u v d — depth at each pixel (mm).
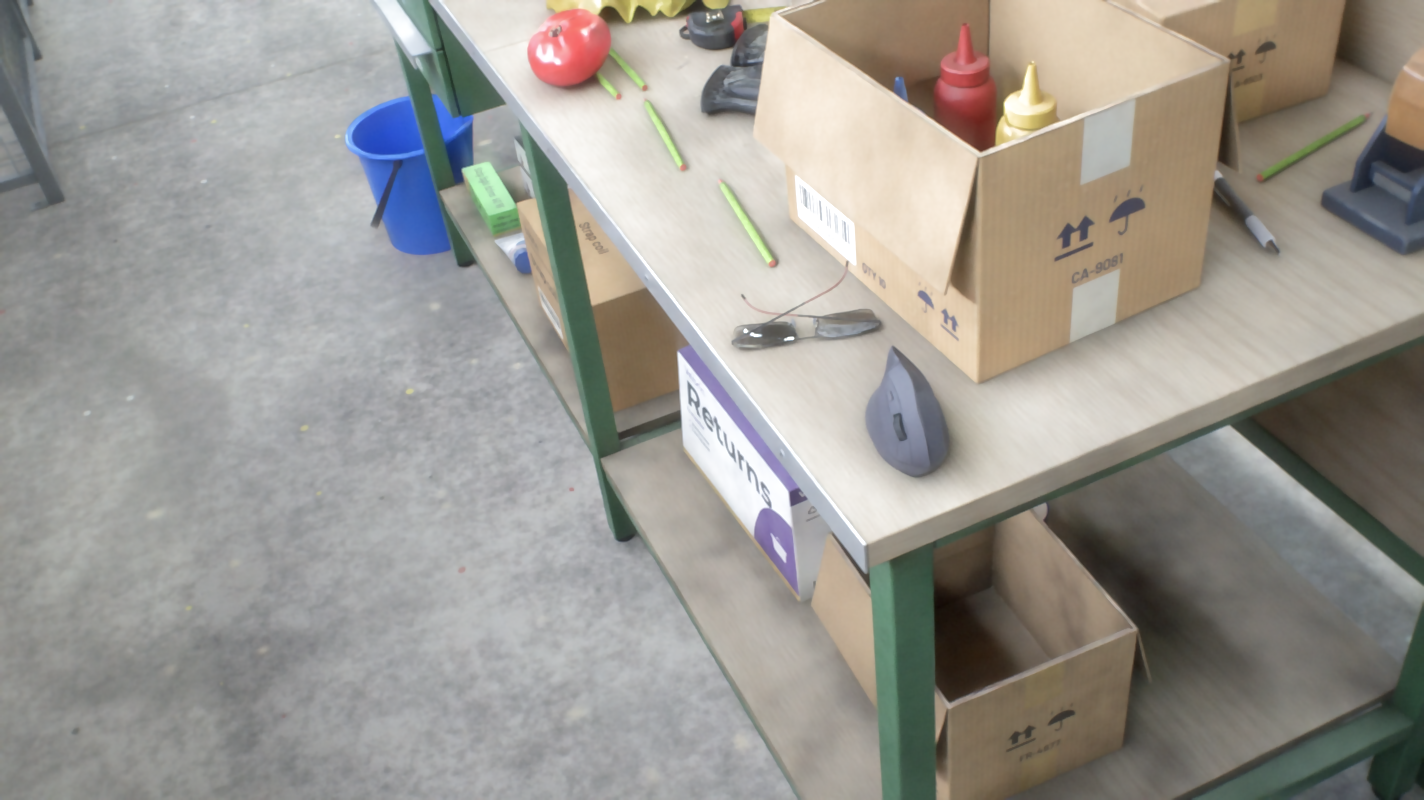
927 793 1329
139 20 4329
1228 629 1824
